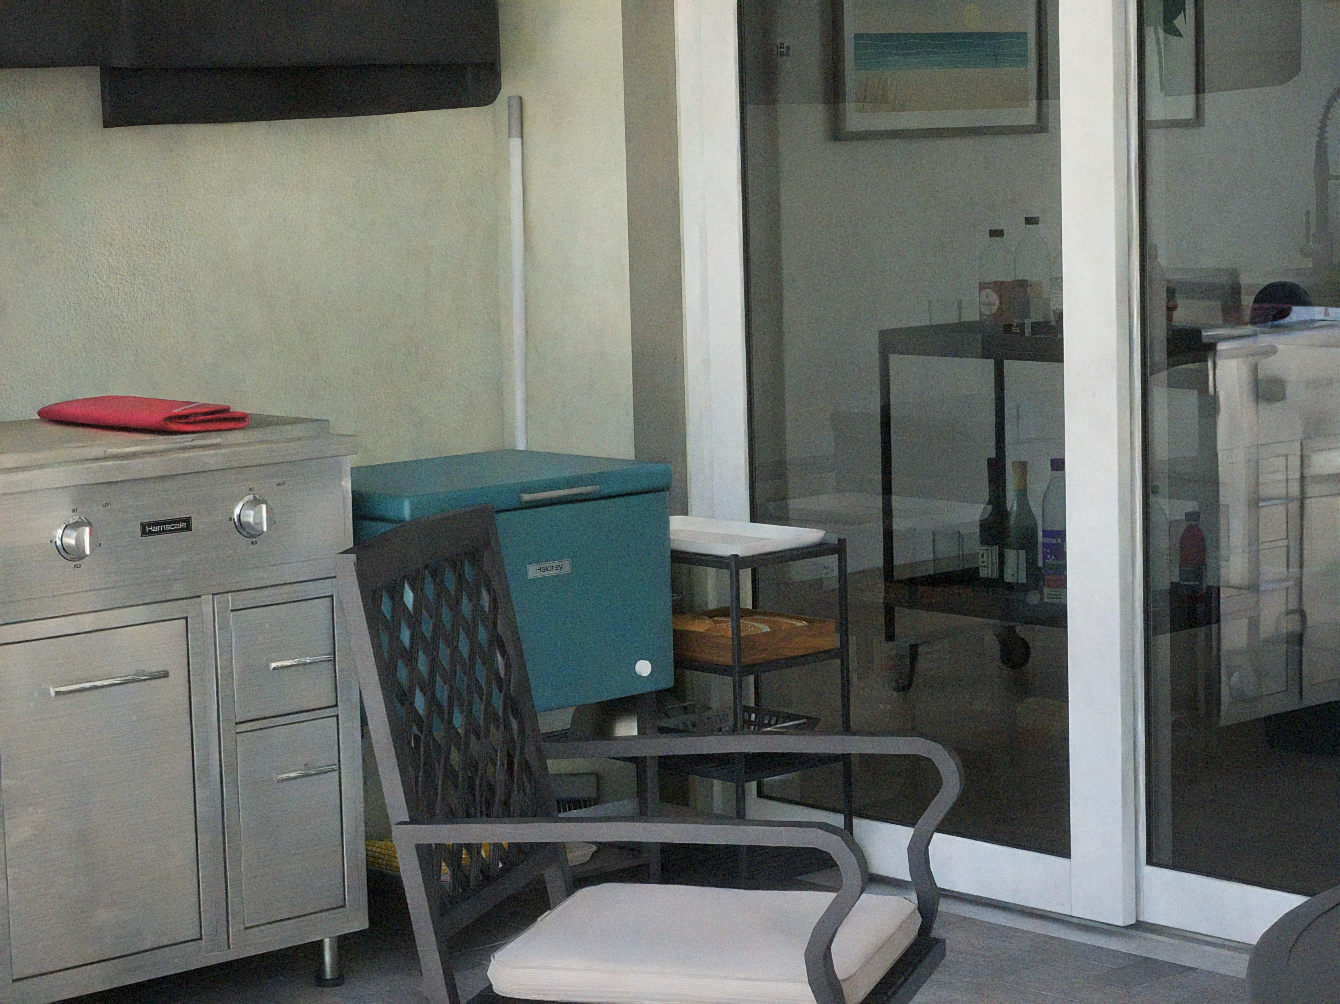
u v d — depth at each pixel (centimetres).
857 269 943.3
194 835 489.7
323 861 506.2
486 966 523.4
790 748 403.0
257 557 494.0
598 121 600.0
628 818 358.8
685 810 590.7
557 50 606.6
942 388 970.8
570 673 528.2
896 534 959.8
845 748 401.0
